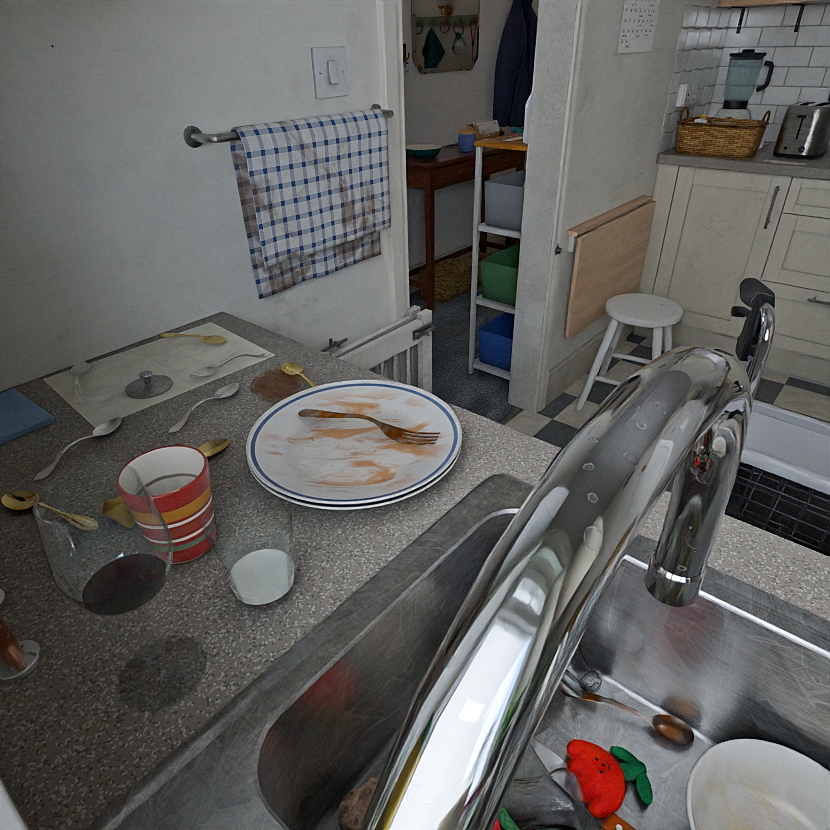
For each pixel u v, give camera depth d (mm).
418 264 3683
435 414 767
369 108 1259
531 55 3671
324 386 824
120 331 1006
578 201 2160
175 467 605
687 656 579
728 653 548
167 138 958
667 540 270
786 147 2412
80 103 848
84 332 961
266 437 730
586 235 2170
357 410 802
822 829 510
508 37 3482
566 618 106
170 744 437
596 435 124
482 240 4079
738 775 541
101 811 399
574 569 108
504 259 2658
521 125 3847
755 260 2550
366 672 535
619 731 609
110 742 439
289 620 529
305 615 533
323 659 492
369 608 535
